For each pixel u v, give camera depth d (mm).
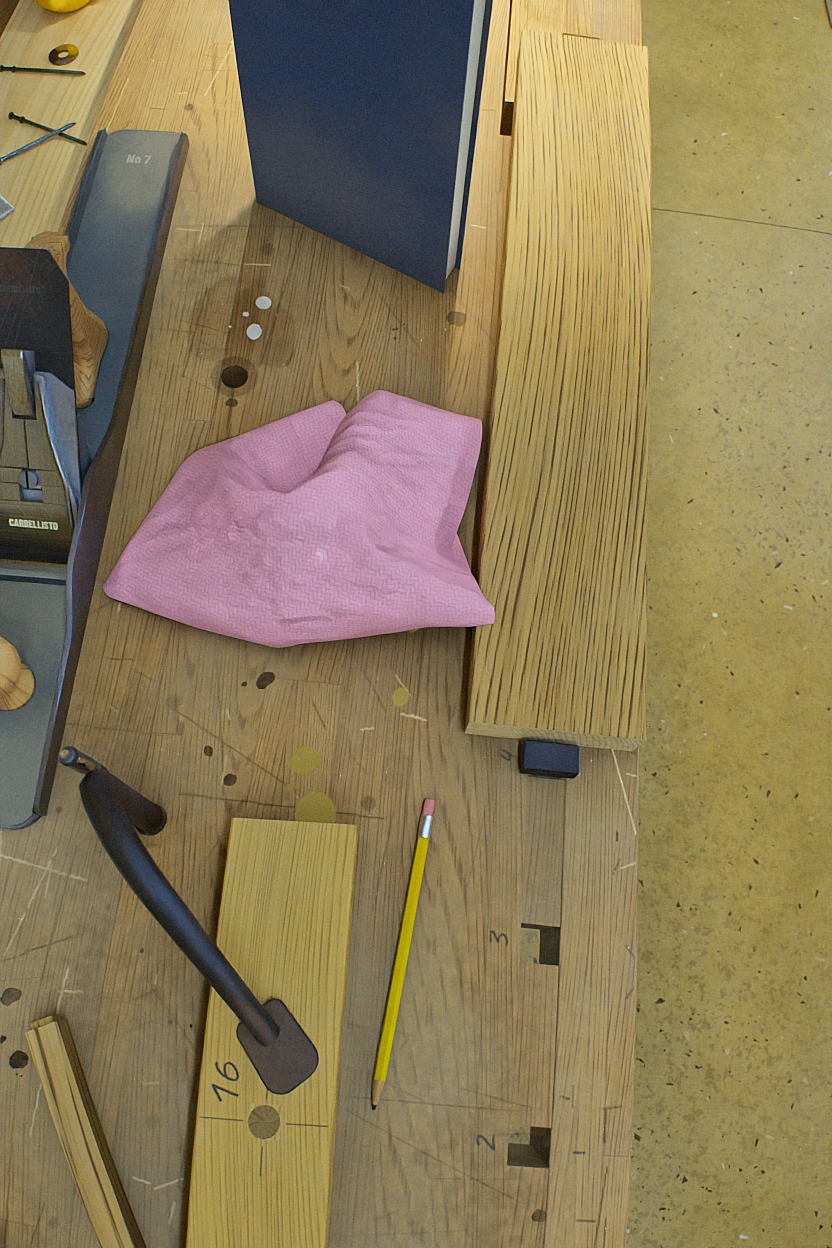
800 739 1524
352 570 560
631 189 715
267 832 515
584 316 672
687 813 1475
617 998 553
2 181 779
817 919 1431
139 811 528
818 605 1605
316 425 658
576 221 701
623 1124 530
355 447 585
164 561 601
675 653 1563
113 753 585
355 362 690
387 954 554
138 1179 506
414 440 622
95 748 586
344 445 586
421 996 547
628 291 682
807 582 1619
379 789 586
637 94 750
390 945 556
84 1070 524
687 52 2045
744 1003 1385
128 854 428
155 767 584
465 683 612
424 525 619
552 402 647
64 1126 496
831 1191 1297
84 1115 499
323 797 582
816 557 1636
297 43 569
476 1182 516
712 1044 1363
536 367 656
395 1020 537
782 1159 1312
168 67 781
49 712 586
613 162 723
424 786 588
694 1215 1282
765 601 1603
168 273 707
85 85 821
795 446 1708
